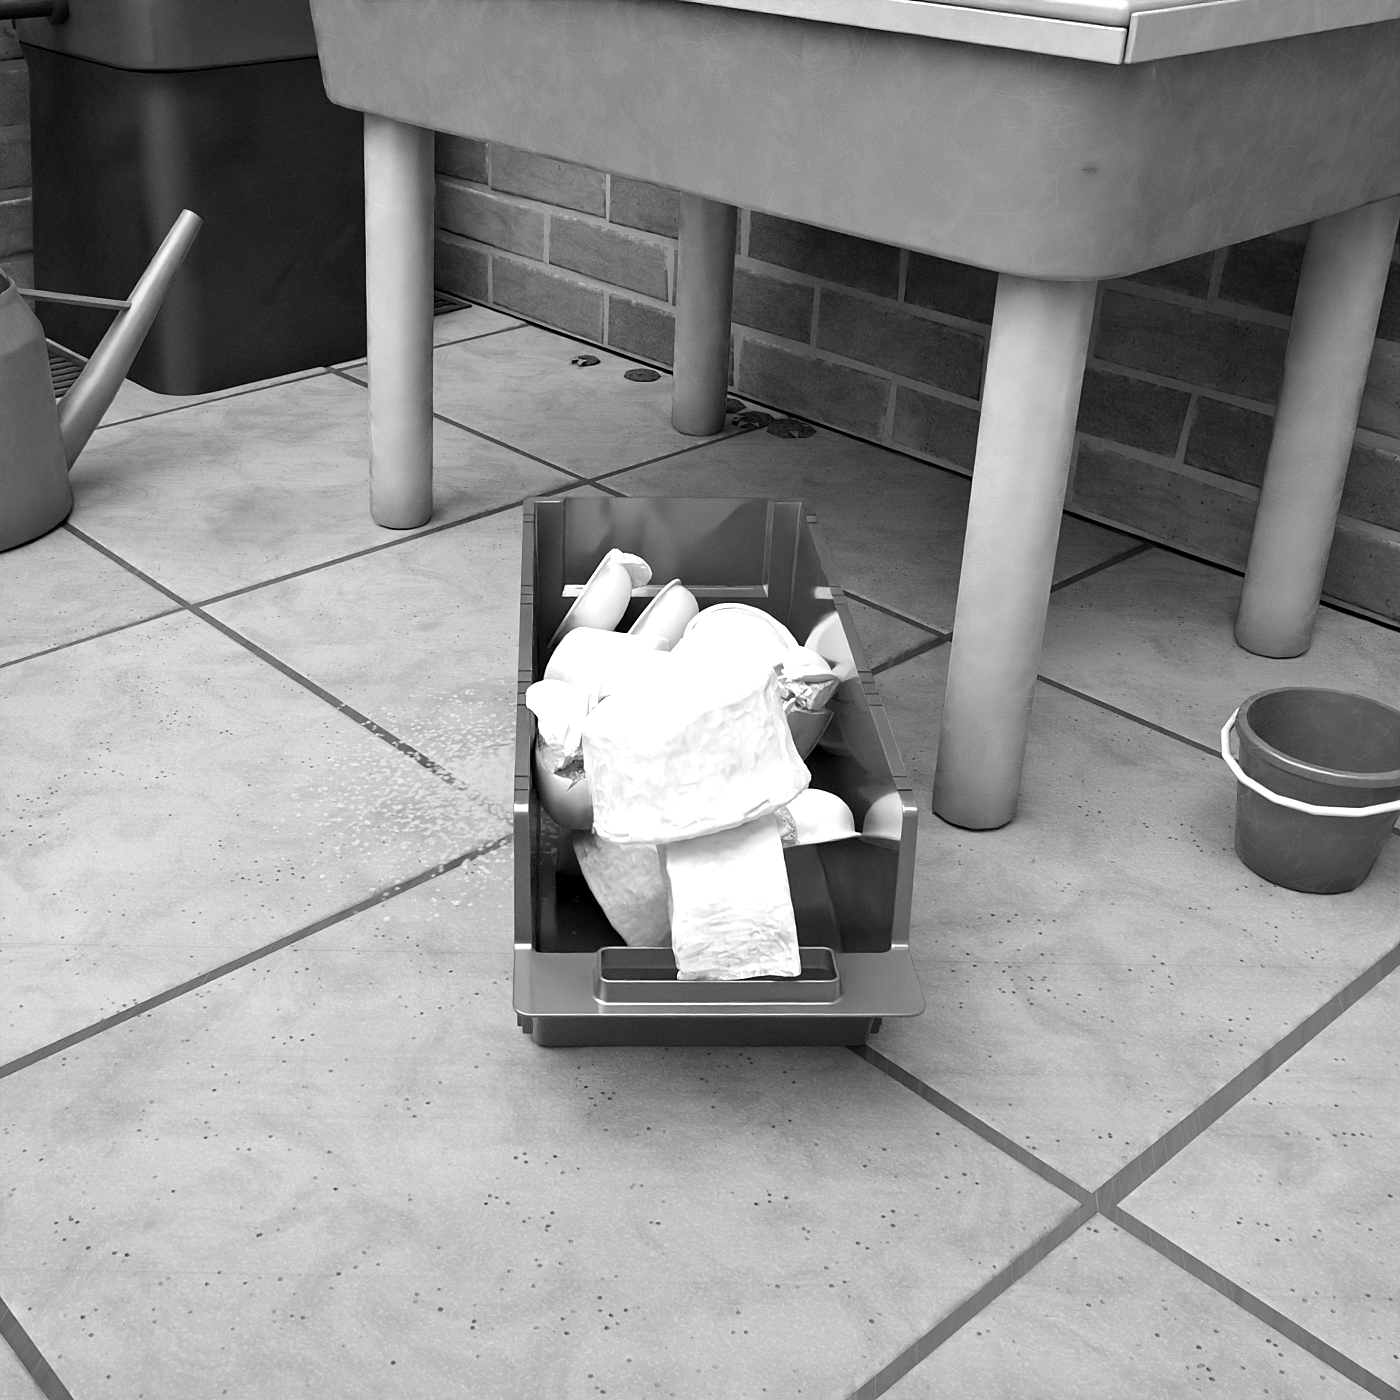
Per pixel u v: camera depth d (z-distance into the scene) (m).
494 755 1.256
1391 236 1.234
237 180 1.895
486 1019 0.994
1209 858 1.145
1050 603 1.488
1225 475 1.524
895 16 0.946
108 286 1.974
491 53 1.239
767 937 0.857
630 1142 0.907
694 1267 0.832
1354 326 1.258
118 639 1.411
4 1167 0.887
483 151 2.162
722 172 1.111
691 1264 0.834
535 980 0.885
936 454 1.768
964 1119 0.927
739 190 1.105
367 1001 1.007
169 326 1.914
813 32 1.009
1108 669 1.380
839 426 1.857
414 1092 0.939
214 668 1.368
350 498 1.681
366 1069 0.955
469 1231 0.851
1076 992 1.020
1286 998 1.016
